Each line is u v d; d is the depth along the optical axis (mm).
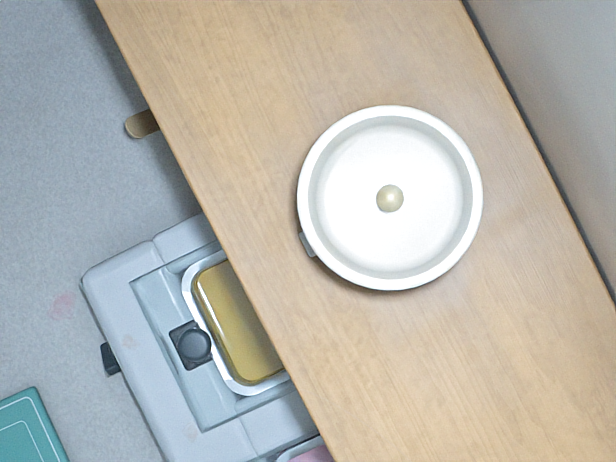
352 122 421
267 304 520
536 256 517
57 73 933
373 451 529
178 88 507
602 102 368
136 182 946
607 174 414
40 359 967
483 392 525
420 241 443
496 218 514
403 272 439
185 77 506
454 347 523
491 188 513
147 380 863
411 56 505
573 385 525
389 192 420
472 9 500
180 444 869
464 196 437
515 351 523
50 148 942
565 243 516
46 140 941
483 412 527
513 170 512
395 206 428
